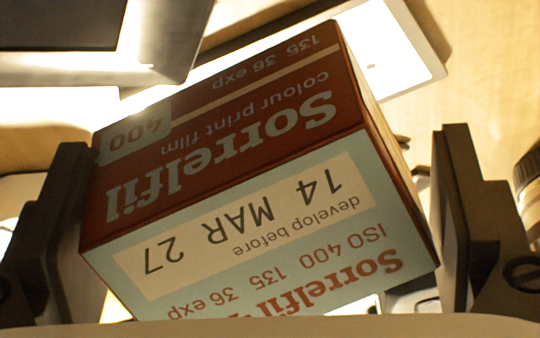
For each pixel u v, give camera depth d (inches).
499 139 15.69
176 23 8.75
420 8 11.57
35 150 12.91
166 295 6.88
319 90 6.61
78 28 8.57
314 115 6.41
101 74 9.28
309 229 6.60
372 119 6.50
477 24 12.18
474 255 6.03
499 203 6.76
